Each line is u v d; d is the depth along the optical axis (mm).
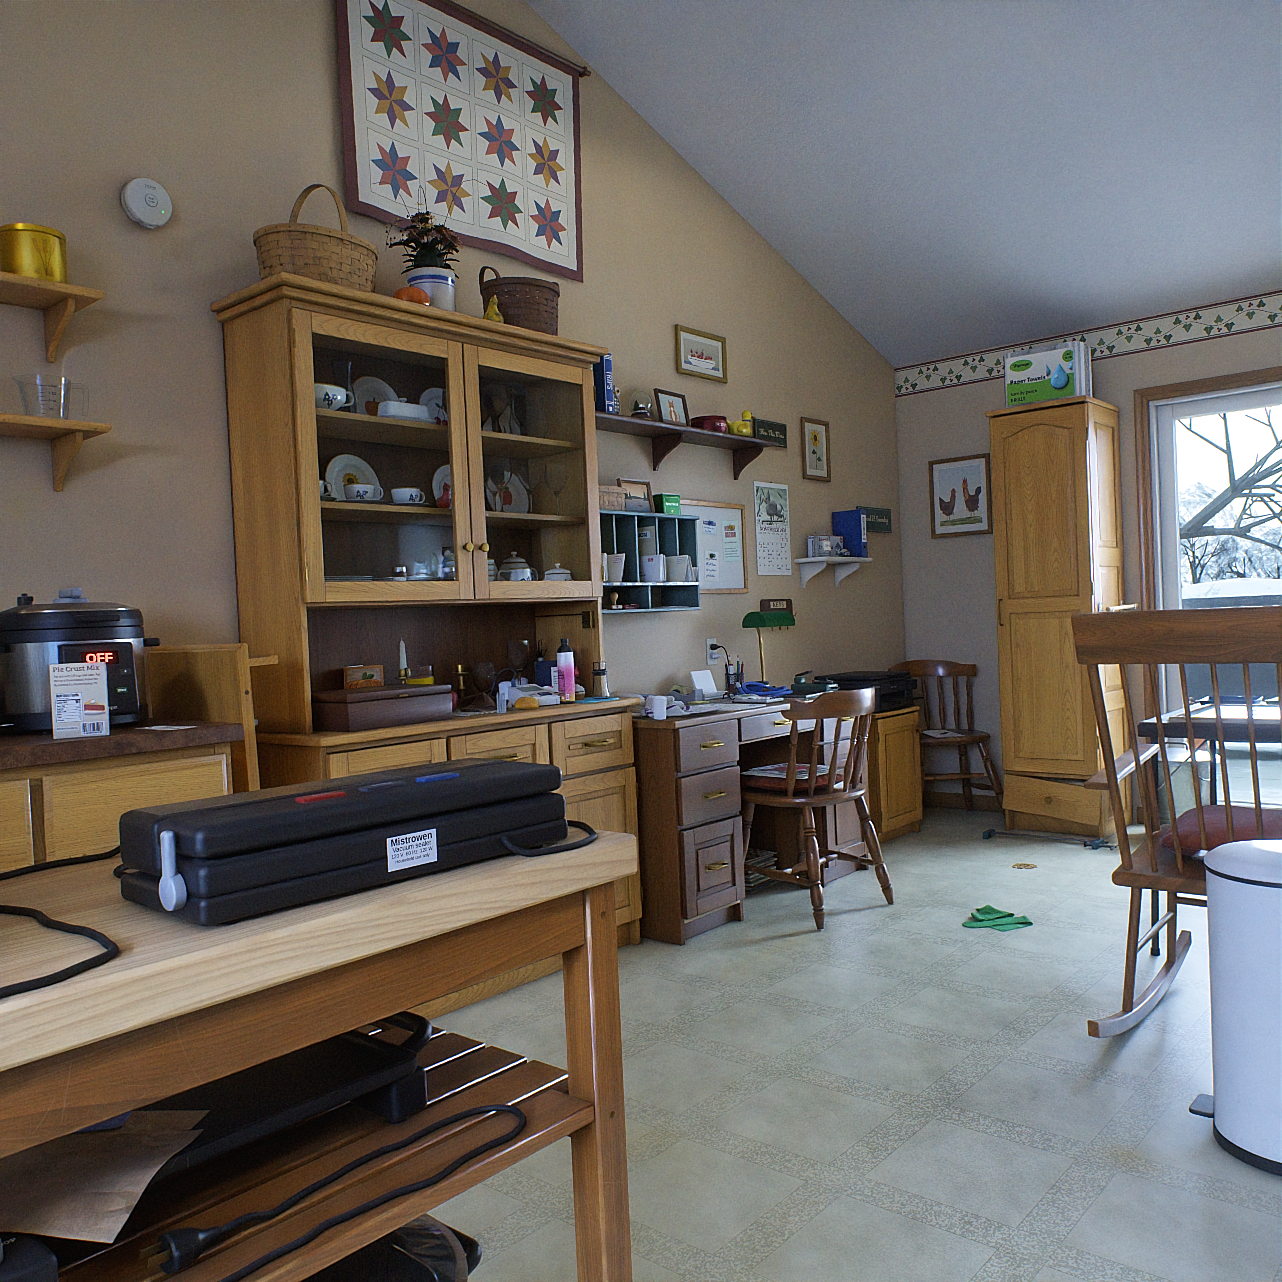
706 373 4734
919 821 5360
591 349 3641
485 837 991
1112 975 3190
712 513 4752
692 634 4642
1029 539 5130
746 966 3422
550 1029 2965
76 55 2775
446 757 3073
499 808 1004
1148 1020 2839
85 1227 763
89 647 2342
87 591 2769
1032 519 5117
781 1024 2925
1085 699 4995
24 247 2529
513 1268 1870
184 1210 901
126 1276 811
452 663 3631
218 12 3069
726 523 4827
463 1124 1034
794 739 3825
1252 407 4982
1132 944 2775
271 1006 812
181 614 2954
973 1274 1795
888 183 4595
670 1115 2419
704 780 3746
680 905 3666
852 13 3778
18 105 2669
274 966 793
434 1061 1188
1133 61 3774
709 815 3763
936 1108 2395
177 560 2948
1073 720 5035
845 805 4456
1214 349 5007
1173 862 2766
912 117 4205
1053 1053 2658
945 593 5920
